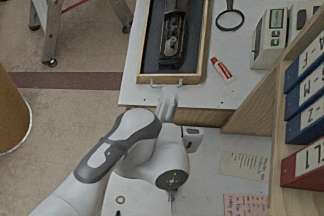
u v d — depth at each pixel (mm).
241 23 953
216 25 985
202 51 932
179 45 946
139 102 1016
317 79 515
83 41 2209
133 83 1041
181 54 987
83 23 2251
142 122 598
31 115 2184
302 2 804
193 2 1020
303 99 550
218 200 988
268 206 595
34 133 2151
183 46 992
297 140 578
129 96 1034
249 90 906
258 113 865
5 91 1706
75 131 2044
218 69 939
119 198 1100
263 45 832
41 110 2181
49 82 2219
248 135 1007
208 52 979
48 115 2150
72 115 2083
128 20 1983
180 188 1037
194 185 1025
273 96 773
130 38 1090
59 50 2263
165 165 623
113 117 1975
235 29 965
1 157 2195
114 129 611
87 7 2276
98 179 551
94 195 556
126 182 1106
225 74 930
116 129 609
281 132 611
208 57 974
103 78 2075
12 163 2150
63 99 2141
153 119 603
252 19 957
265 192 949
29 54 2351
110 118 1981
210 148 1037
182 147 655
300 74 568
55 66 2238
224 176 1000
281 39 816
